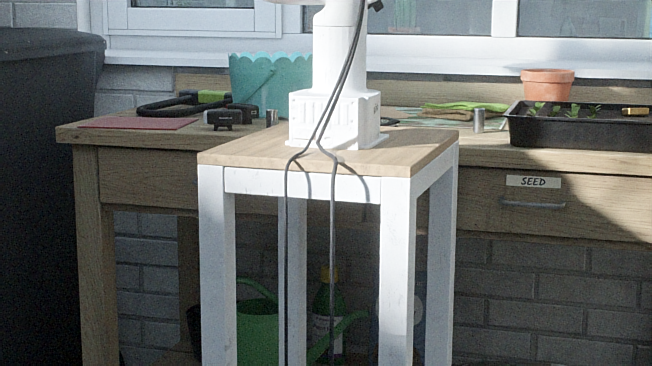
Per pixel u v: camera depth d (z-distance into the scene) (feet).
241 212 5.788
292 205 5.387
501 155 5.221
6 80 6.268
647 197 5.089
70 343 7.461
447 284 5.187
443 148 4.729
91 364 6.332
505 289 7.258
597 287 7.056
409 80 7.088
